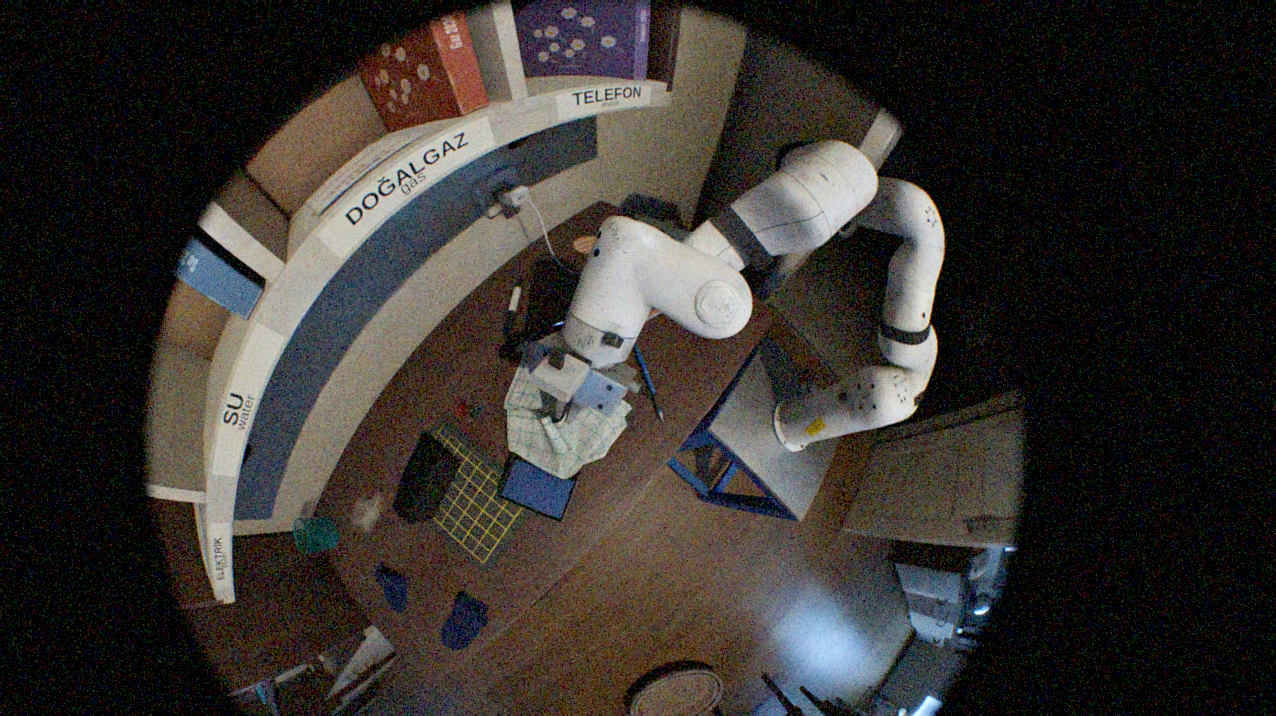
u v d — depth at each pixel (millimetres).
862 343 1236
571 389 210
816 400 381
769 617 1029
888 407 212
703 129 437
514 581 405
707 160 627
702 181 757
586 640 1065
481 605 397
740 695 944
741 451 507
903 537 569
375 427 453
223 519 73
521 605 398
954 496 314
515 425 427
